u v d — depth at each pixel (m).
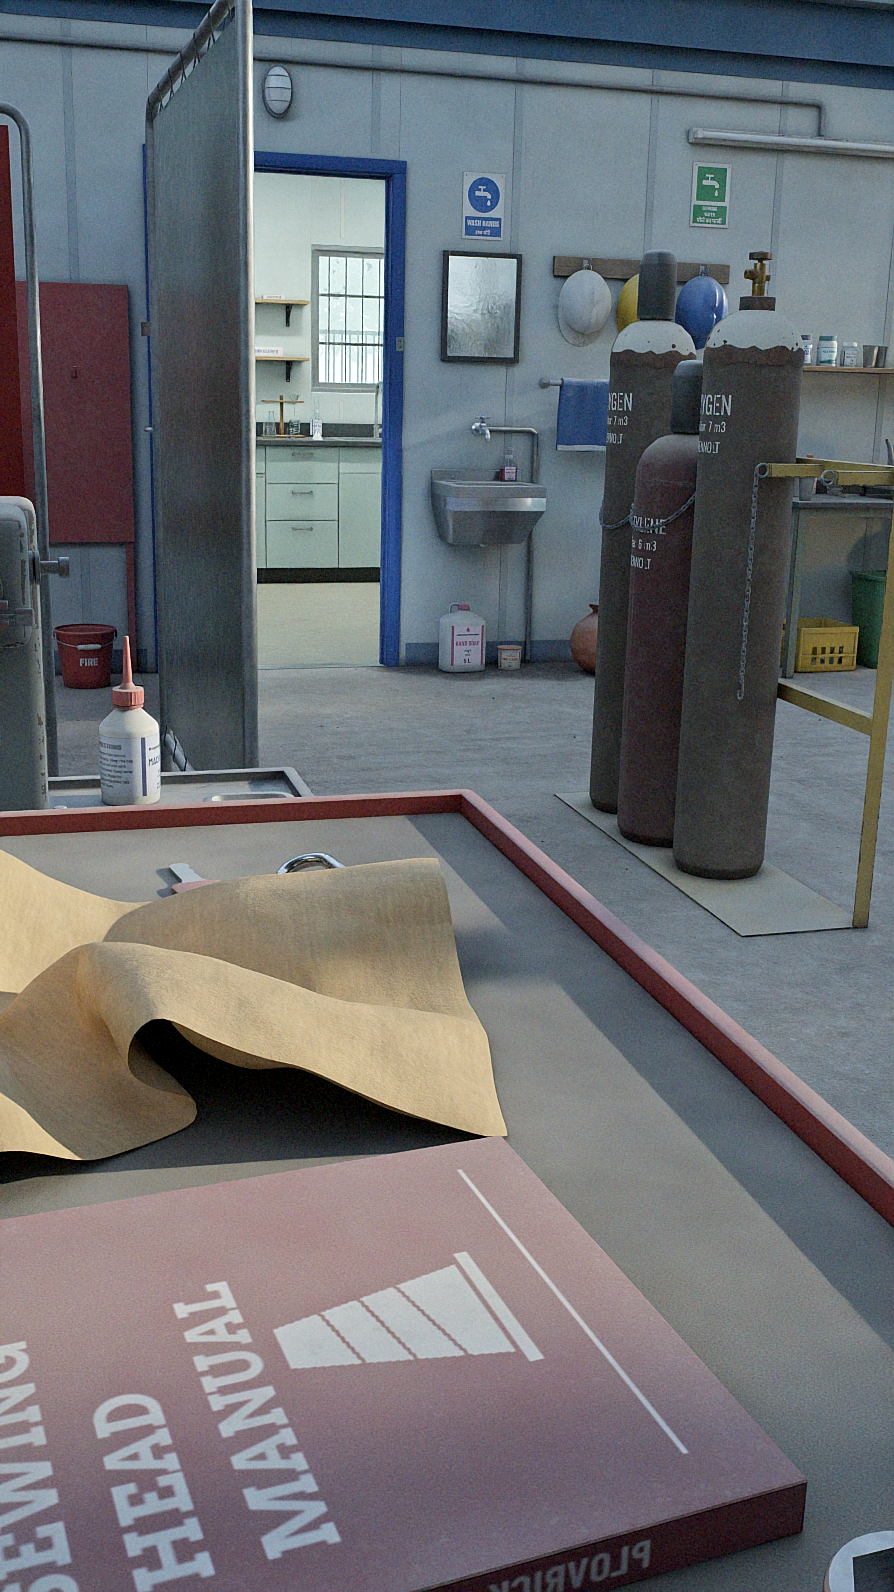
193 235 2.989
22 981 0.535
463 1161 0.407
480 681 6.345
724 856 3.764
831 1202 0.414
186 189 3.058
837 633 6.733
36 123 5.725
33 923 0.559
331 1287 0.348
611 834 4.160
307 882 0.594
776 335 3.459
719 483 3.560
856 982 3.156
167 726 3.855
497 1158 0.409
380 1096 0.435
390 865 0.602
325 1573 0.264
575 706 5.883
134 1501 0.280
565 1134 0.449
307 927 0.560
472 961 0.583
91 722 5.402
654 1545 0.279
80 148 5.788
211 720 3.136
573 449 6.485
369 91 6.019
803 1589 0.279
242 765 2.788
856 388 6.911
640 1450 0.297
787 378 3.489
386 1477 0.288
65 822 0.737
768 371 3.468
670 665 3.917
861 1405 0.330
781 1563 0.285
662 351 4.013
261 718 5.534
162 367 3.512
